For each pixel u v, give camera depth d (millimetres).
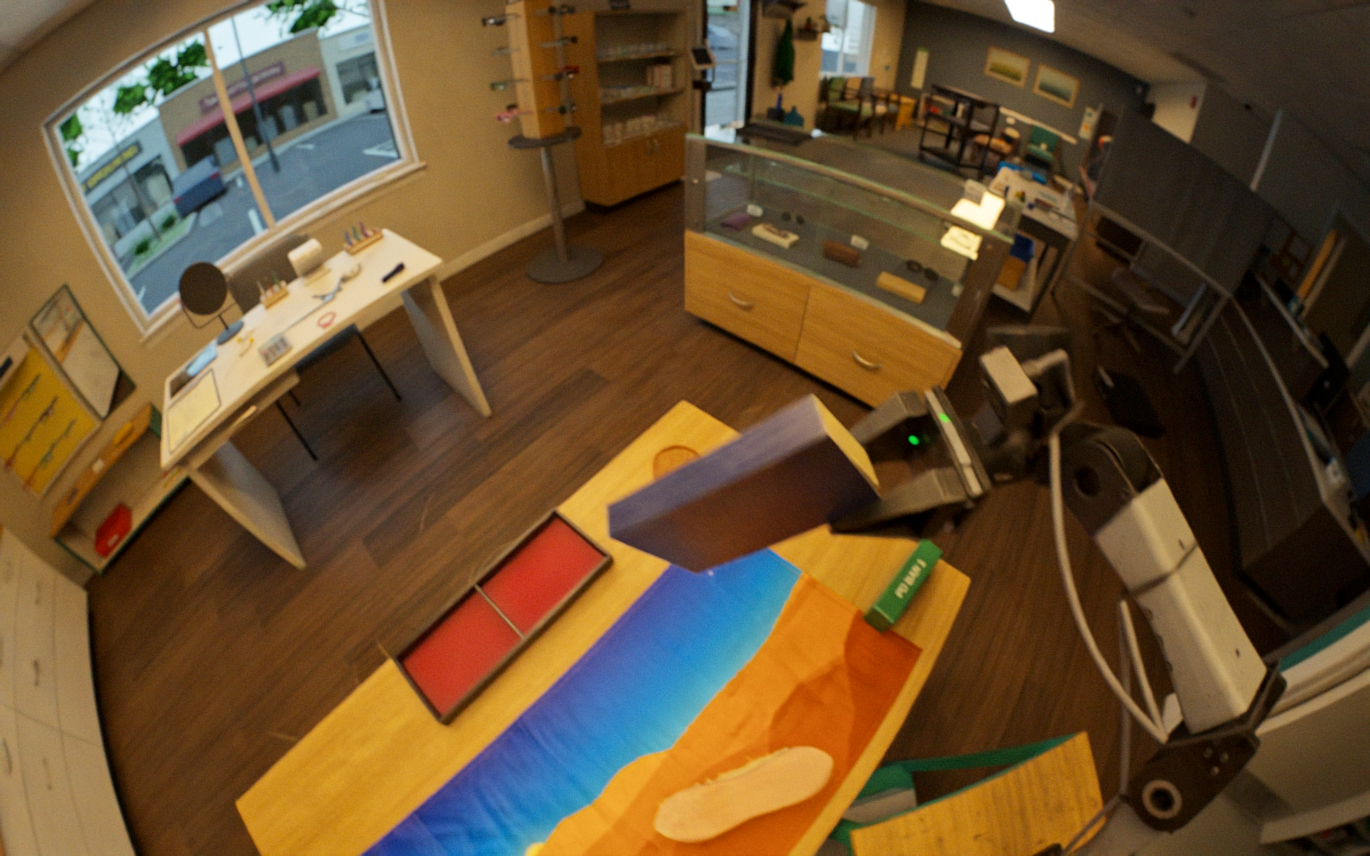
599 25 2281
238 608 1217
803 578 632
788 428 270
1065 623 1197
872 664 544
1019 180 2149
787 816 422
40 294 579
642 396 1915
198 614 1162
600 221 3064
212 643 1100
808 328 1724
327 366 2127
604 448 1741
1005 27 4187
